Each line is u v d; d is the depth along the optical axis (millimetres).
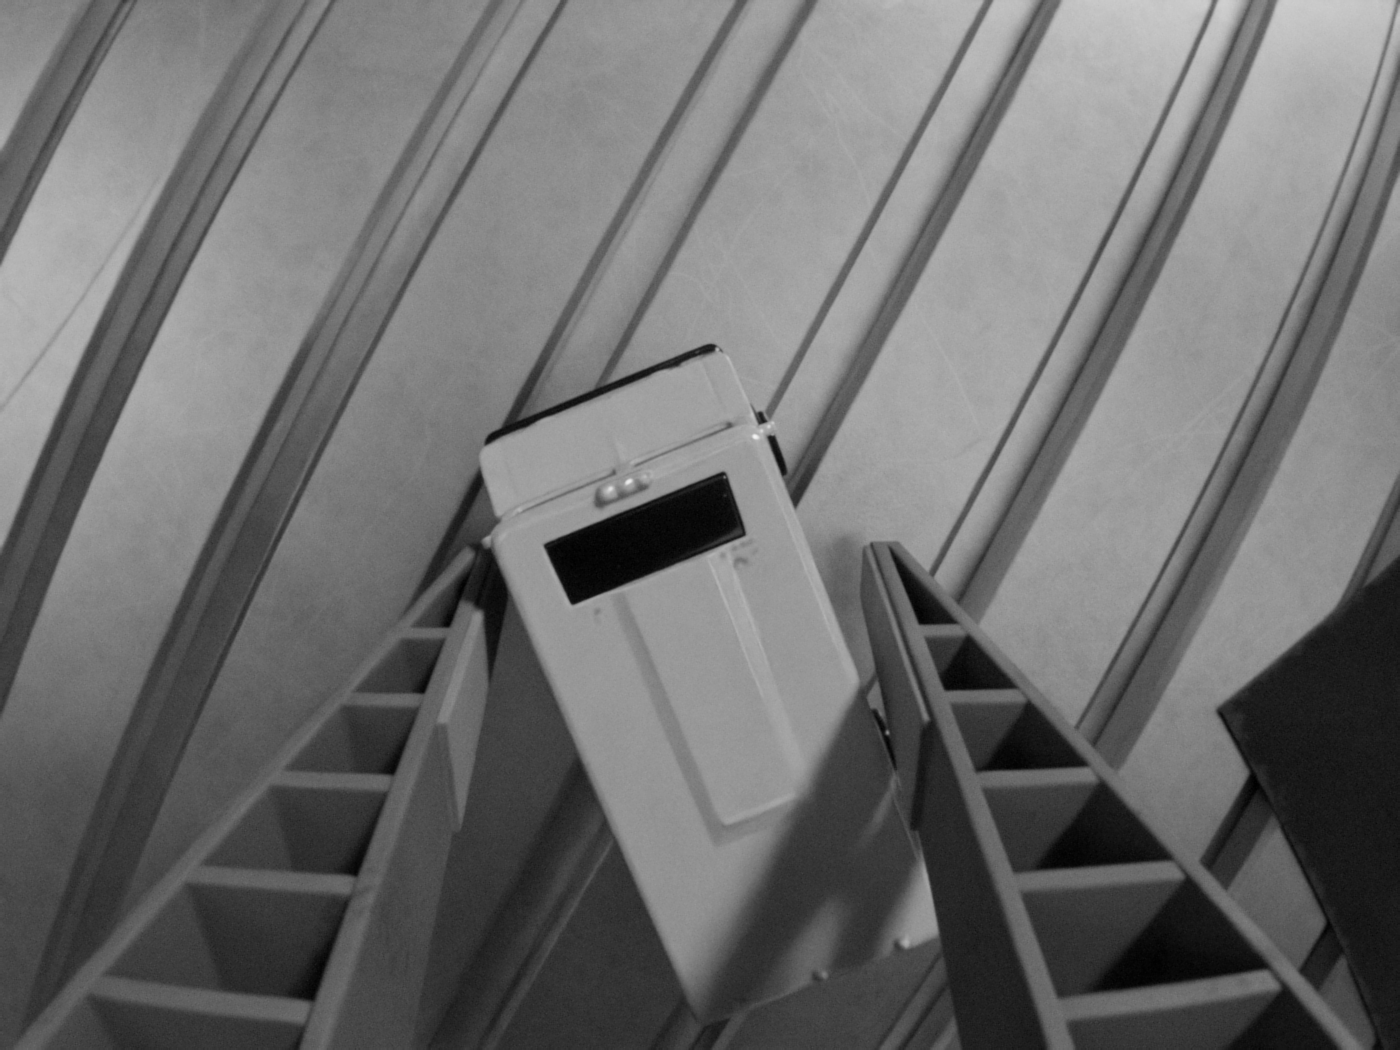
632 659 147
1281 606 186
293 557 185
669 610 146
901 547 168
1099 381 184
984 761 131
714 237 182
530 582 146
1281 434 185
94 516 185
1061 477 184
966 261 182
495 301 182
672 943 150
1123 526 185
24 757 188
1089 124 180
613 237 183
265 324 183
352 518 185
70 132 180
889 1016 191
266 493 197
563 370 195
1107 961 102
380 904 99
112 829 200
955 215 181
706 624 146
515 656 186
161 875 190
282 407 185
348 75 180
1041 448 196
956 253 182
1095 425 183
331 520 185
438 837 125
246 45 180
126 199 181
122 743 188
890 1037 204
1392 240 181
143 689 187
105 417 196
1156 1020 84
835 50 179
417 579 186
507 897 191
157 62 179
